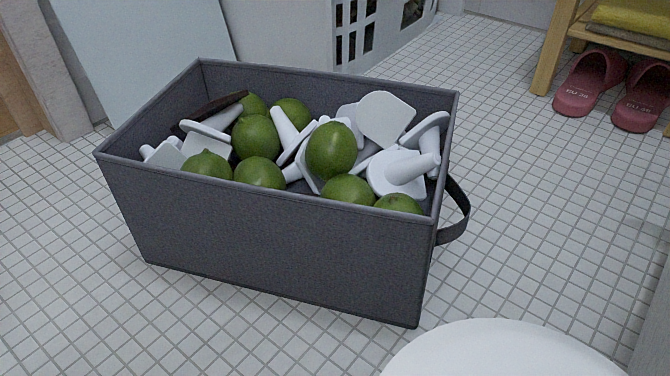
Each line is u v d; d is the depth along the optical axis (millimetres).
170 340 548
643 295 578
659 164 762
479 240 650
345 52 925
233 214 497
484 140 819
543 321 554
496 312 566
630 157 775
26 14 703
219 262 574
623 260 618
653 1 791
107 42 785
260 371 518
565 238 649
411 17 1205
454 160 780
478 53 1062
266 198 462
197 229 538
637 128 813
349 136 528
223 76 676
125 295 595
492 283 597
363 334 548
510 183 735
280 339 545
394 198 469
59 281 615
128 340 549
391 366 268
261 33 918
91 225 688
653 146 795
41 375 519
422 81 975
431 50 1077
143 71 845
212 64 667
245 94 591
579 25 826
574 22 873
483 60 1036
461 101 914
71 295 597
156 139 605
